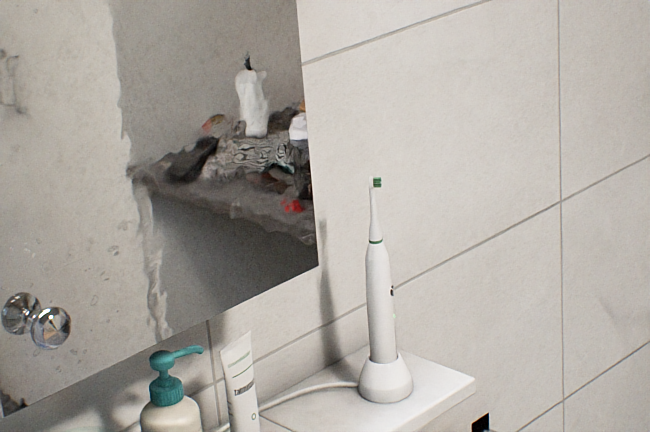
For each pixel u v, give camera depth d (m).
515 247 1.740
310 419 1.425
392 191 1.544
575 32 1.730
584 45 1.750
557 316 1.846
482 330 1.729
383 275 1.406
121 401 1.326
